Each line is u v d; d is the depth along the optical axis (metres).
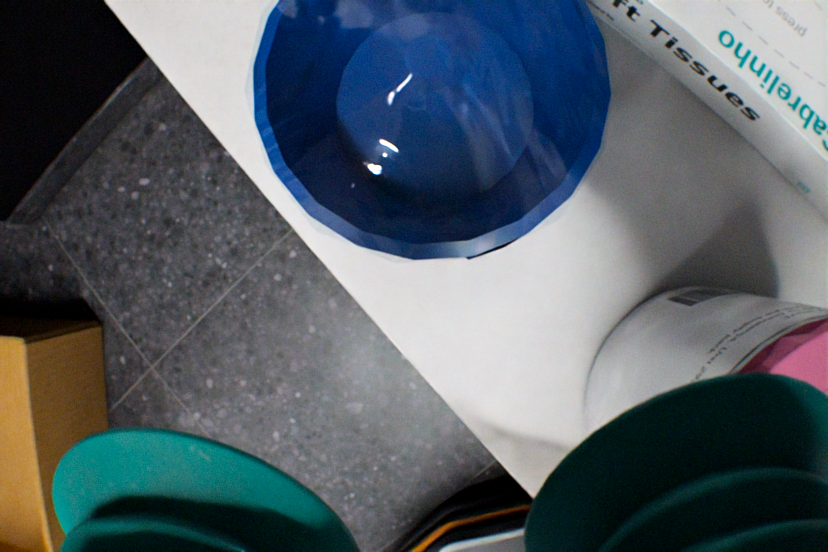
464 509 1.179
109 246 1.302
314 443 1.294
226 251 1.285
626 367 0.251
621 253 0.299
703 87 0.277
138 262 1.299
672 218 0.296
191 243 1.289
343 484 1.295
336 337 1.280
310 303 1.279
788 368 0.150
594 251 0.300
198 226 1.286
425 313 0.306
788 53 0.239
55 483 0.055
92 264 1.307
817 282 0.293
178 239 1.291
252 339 1.291
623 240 0.299
